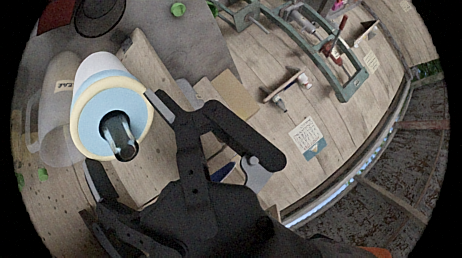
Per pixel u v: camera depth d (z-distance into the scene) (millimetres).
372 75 941
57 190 103
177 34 317
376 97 953
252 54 1213
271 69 1192
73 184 165
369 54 911
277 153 72
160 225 54
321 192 1390
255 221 59
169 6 214
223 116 79
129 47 208
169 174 203
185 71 516
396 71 787
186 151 67
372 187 737
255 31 1186
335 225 874
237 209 61
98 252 106
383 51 826
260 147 73
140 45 202
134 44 205
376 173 903
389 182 627
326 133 1130
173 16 250
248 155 79
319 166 1158
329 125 1119
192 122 77
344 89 779
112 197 67
